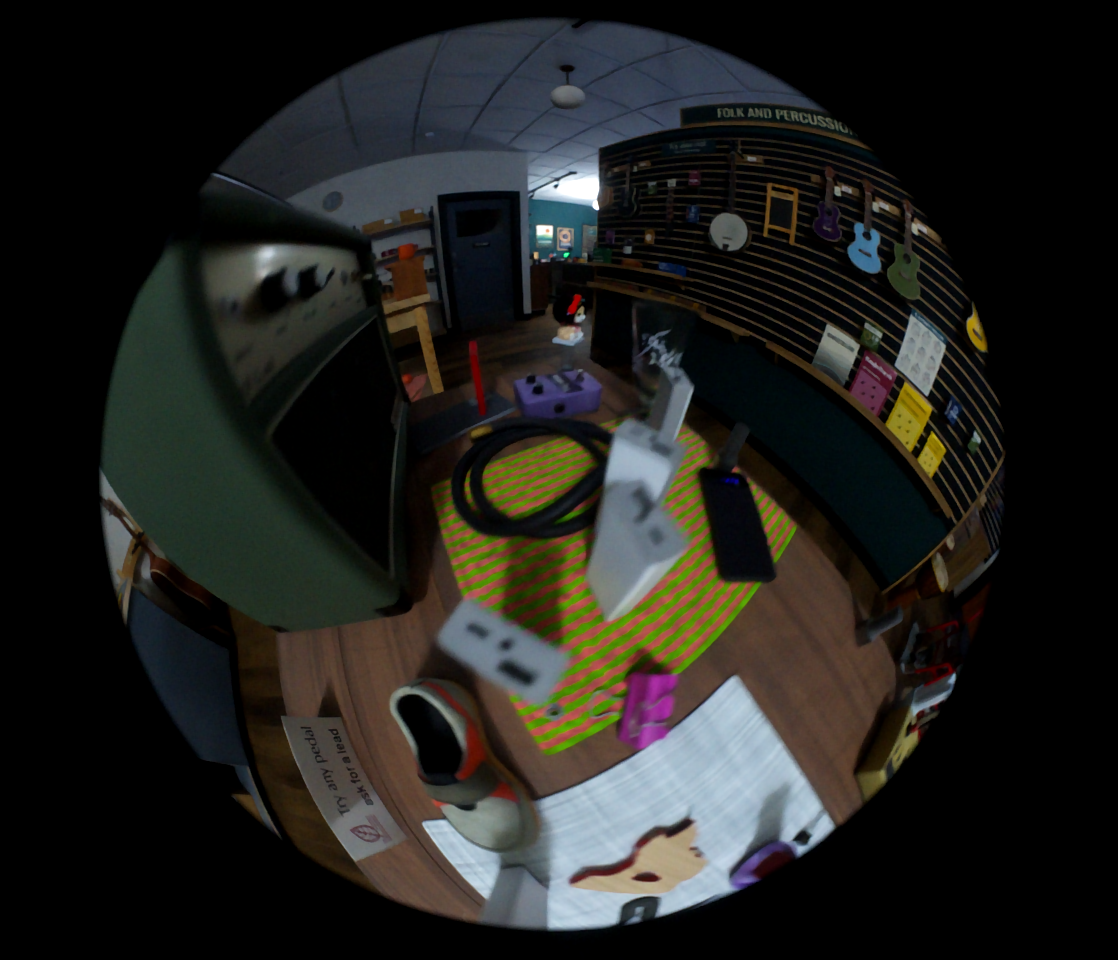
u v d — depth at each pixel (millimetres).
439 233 2264
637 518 110
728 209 751
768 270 866
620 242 1712
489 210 3188
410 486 274
